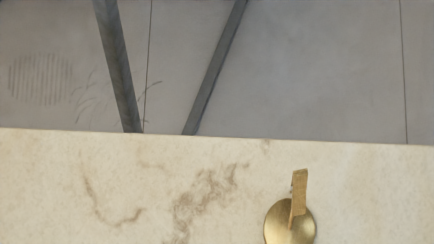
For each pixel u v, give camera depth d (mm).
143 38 1850
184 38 1849
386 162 766
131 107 1247
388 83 1807
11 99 1805
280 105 1792
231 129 1775
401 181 759
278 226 736
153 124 1781
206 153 771
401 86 1804
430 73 1814
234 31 1830
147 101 1799
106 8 1010
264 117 1784
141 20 1865
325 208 752
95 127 1781
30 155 772
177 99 1800
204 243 742
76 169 767
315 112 1786
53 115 1791
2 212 754
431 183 758
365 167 764
